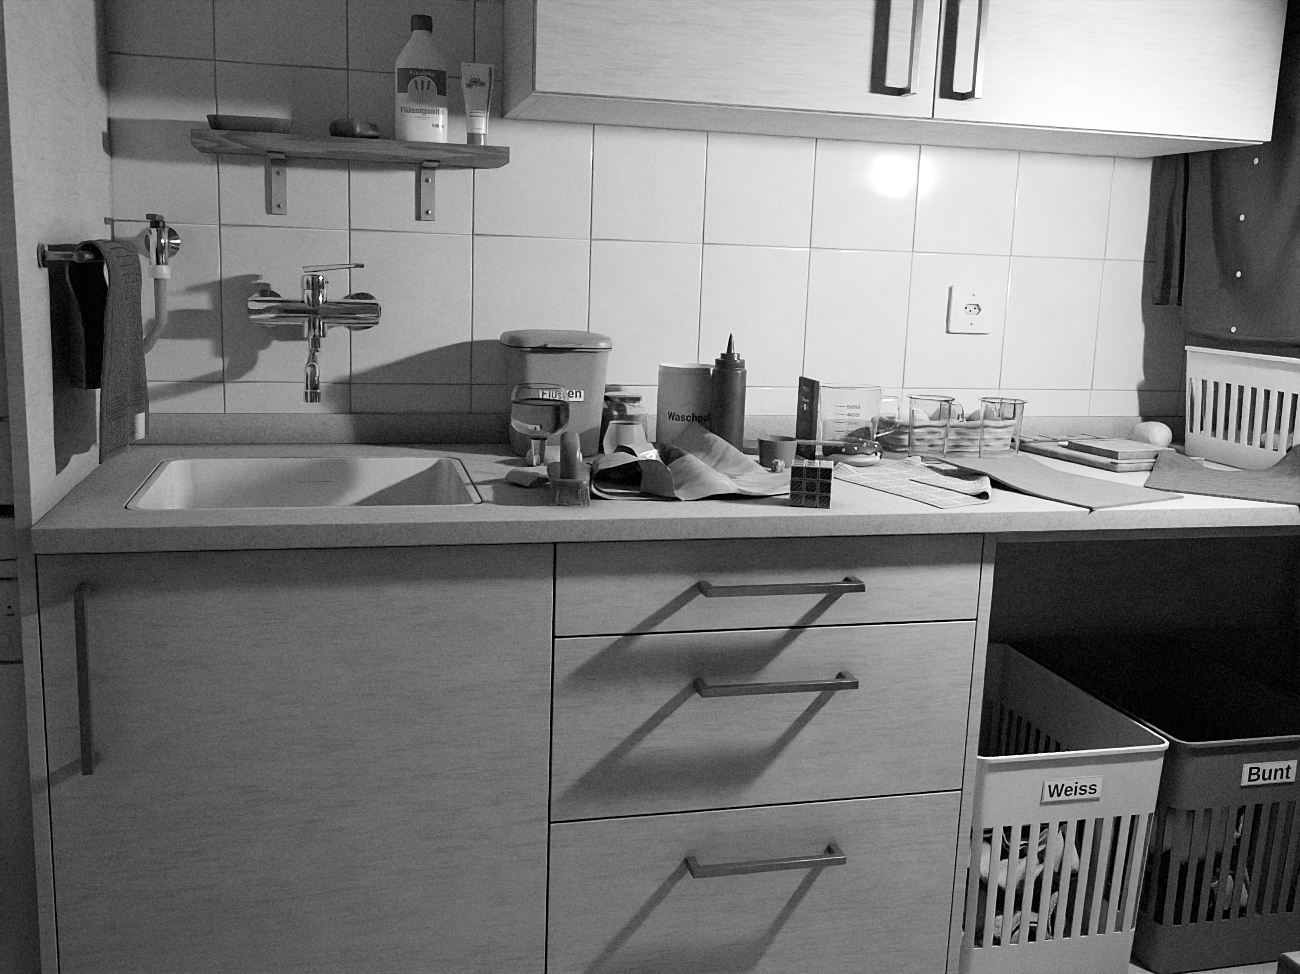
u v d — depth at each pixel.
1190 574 2.477
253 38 1.884
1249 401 2.056
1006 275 2.268
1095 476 1.961
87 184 1.686
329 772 1.508
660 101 1.726
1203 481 1.924
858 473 1.882
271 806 1.498
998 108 1.830
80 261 1.409
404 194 1.980
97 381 1.578
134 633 1.421
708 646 1.602
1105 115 1.875
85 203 1.672
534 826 1.588
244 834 1.496
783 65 1.739
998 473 1.872
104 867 1.462
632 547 1.551
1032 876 1.827
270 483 1.861
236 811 1.489
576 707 1.572
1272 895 1.951
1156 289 2.288
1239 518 1.745
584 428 1.948
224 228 1.924
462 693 1.532
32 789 1.425
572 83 1.672
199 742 1.463
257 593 1.447
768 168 2.120
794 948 1.718
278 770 1.492
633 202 2.073
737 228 2.126
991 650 2.309
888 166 2.173
